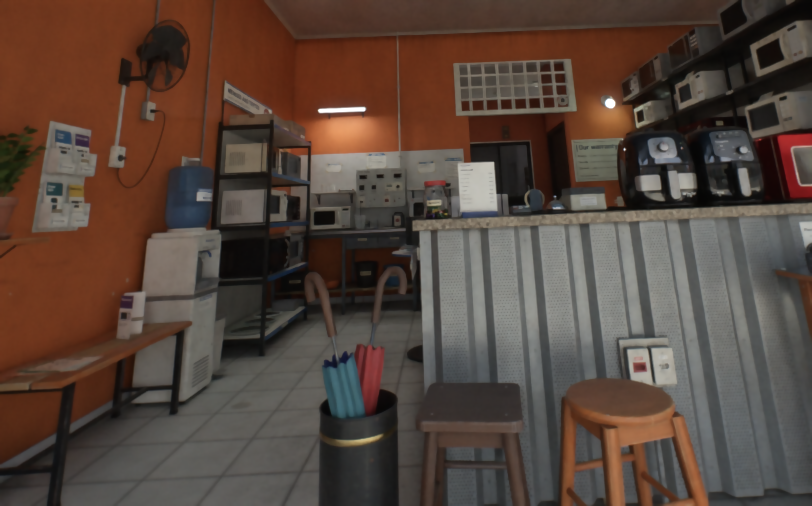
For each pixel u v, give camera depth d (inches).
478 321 68.28
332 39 248.72
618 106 240.67
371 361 57.93
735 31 147.93
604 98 240.41
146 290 109.32
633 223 71.23
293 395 106.48
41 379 69.70
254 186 183.19
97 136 99.44
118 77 106.87
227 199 152.04
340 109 227.56
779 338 66.68
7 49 79.10
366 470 49.72
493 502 62.79
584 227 70.97
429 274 69.83
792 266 69.83
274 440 85.17
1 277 76.35
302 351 141.41
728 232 71.59
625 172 76.39
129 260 108.11
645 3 227.22
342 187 229.09
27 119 82.45
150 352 106.05
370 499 49.22
